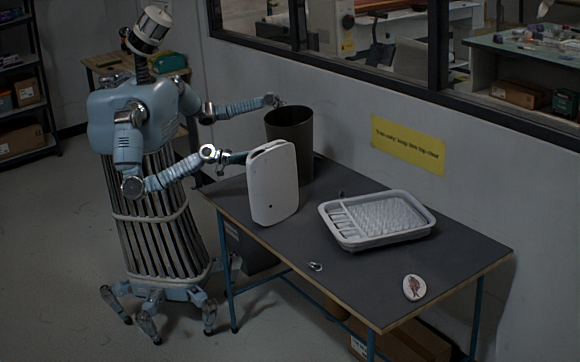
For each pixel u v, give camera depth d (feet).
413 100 7.271
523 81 13.770
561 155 5.627
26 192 14.483
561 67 11.559
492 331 7.247
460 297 7.609
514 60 13.959
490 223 6.772
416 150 7.490
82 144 17.382
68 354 8.727
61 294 10.271
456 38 20.343
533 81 13.666
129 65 13.642
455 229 6.835
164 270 8.974
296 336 9.000
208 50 11.811
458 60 20.438
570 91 12.226
